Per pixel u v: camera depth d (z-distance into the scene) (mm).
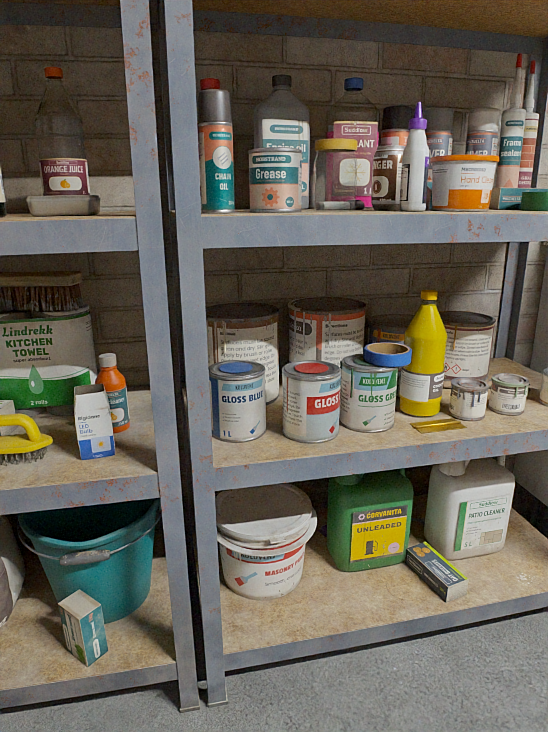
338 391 952
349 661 1146
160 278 757
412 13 1059
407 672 1115
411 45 1156
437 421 1038
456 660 1142
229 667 1021
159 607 1124
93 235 721
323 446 942
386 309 1346
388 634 1087
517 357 1481
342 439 969
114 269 1171
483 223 842
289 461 902
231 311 1138
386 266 1310
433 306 1012
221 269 1223
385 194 950
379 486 1177
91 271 1162
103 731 988
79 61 1030
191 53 675
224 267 1223
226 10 1042
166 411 823
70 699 1054
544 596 1159
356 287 1310
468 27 1142
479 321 1252
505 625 1235
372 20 1105
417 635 1213
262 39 1089
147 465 878
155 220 731
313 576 1217
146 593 1143
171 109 691
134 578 1075
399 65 1165
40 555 966
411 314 1366
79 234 717
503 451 999
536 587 1167
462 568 1235
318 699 1056
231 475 886
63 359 1037
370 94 1171
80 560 951
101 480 838
